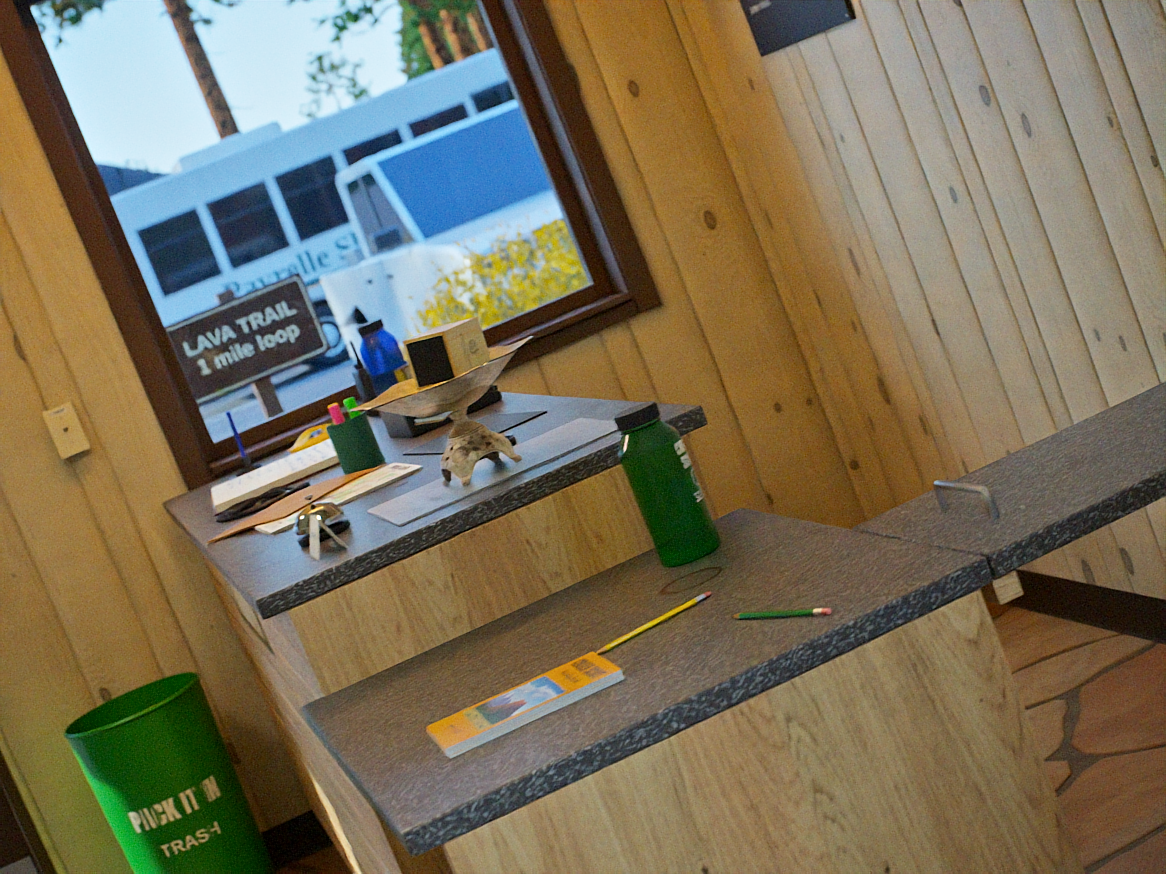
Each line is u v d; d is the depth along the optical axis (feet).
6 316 15.694
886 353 15.990
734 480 17.262
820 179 15.790
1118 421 8.694
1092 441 8.531
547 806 7.082
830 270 16.356
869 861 7.402
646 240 16.978
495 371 10.280
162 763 14.919
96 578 15.943
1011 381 14.132
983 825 7.513
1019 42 12.141
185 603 16.130
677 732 7.197
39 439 15.788
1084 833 11.139
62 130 15.682
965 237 13.884
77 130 16.150
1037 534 7.528
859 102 14.564
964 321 14.440
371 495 11.472
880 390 16.412
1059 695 13.386
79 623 15.924
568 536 9.778
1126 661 13.521
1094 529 7.588
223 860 15.114
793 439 17.384
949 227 14.047
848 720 7.357
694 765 7.214
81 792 15.980
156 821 14.964
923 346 15.277
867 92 14.373
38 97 15.625
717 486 17.226
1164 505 12.814
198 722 15.143
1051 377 13.547
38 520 15.811
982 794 7.507
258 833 15.500
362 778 7.837
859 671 7.360
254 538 11.636
